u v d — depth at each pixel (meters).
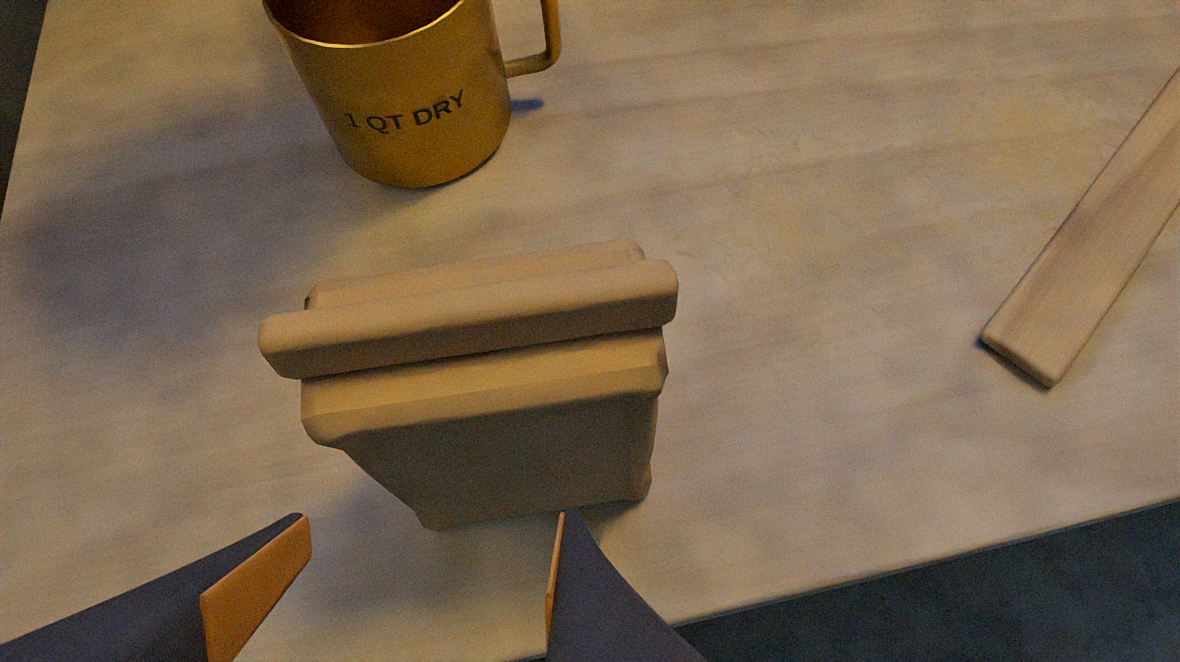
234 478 0.362
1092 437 0.355
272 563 0.138
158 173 0.453
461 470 0.262
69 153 0.464
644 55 0.481
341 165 0.449
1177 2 0.489
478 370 0.219
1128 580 1.158
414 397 0.216
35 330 0.405
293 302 0.407
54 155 0.463
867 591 1.169
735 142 0.445
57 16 0.525
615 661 0.090
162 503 0.358
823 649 1.133
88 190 0.449
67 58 0.504
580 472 0.287
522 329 0.211
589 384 0.217
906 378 0.373
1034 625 1.135
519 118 0.461
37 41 0.692
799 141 0.444
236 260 0.421
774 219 0.419
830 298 0.395
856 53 0.475
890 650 1.128
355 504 0.354
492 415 0.218
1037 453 0.353
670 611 0.327
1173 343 0.376
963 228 0.412
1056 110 0.449
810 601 1.166
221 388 0.385
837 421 0.364
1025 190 0.422
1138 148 0.418
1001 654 1.118
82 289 0.416
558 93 0.469
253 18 0.513
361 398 0.216
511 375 0.218
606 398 0.220
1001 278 0.397
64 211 0.442
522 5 0.507
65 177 0.455
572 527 0.143
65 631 0.099
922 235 0.411
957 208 0.418
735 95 0.463
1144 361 0.372
